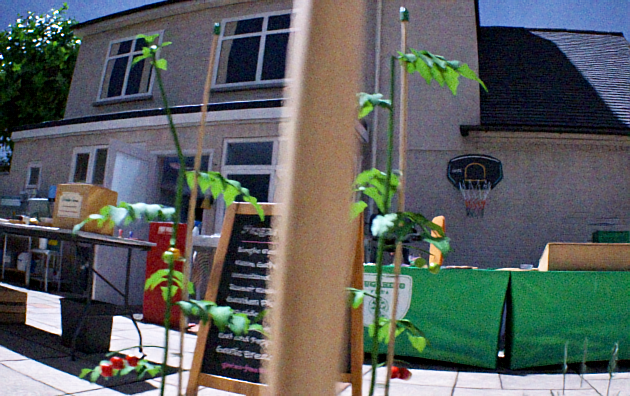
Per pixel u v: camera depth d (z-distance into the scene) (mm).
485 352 3332
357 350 1910
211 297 1802
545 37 8617
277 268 247
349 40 259
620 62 7206
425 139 6516
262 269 1806
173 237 1073
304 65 257
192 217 1088
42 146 7345
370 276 3729
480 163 6221
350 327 1915
